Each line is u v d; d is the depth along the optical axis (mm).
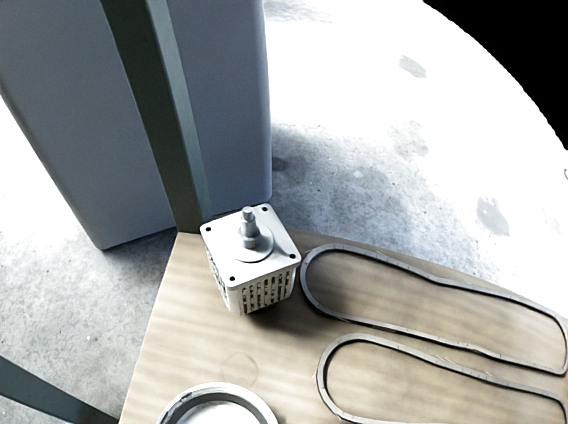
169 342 485
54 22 267
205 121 497
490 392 410
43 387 385
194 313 492
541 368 394
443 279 453
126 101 428
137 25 218
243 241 379
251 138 547
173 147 370
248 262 387
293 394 448
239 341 474
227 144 551
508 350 421
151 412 463
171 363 477
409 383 432
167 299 502
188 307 495
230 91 450
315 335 464
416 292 463
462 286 448
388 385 435
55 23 269
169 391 467
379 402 431
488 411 404
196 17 317
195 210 473
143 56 254
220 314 487
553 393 380
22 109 381
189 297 499
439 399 420
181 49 366
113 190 585
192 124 368
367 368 444
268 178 652
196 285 502
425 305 456
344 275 482
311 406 441
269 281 402
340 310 469
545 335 414
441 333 443
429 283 464
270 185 677
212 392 438
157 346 485
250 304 437
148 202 636
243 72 419
